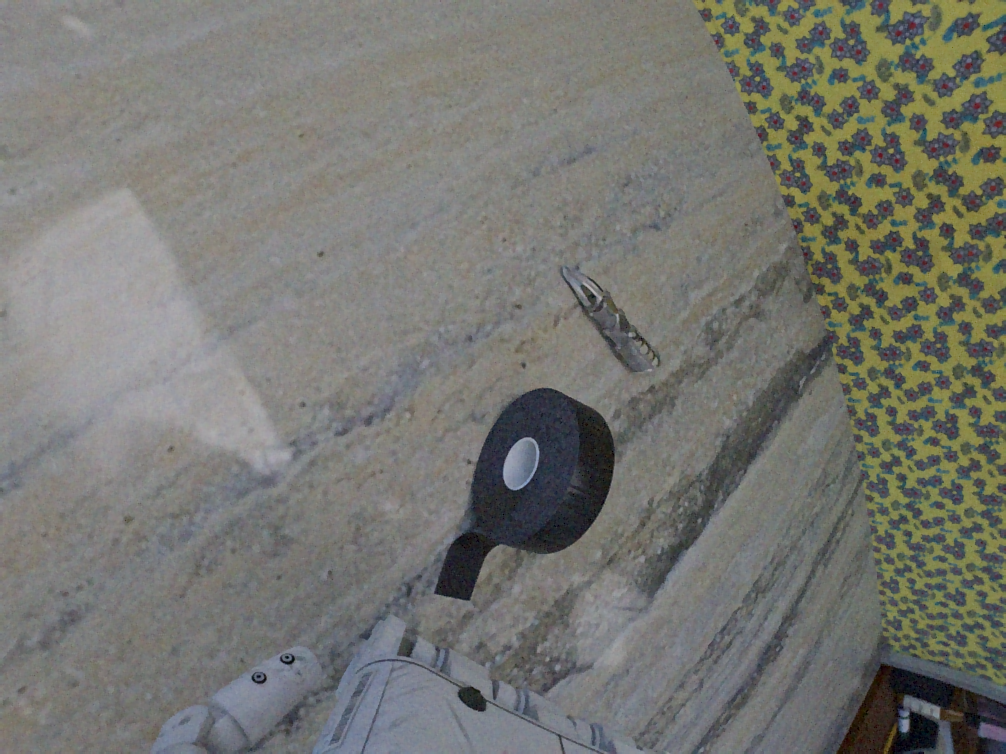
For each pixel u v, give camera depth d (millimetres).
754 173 492
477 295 316
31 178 185
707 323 438
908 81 361
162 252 221
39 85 185
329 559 265
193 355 230
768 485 493
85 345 201
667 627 411
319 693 257
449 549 302
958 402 481
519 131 334
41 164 187
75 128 194
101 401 205
